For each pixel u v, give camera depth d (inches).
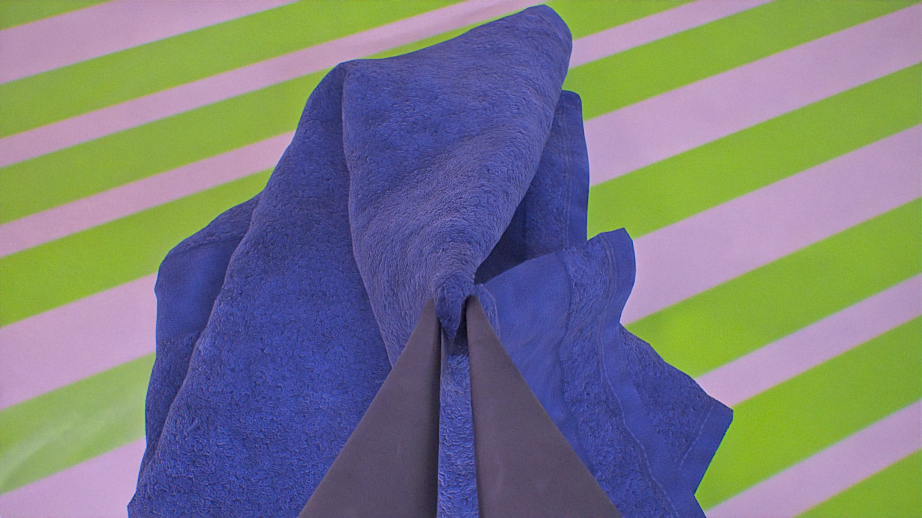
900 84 11.87
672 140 11.10
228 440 7.90
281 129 10.79
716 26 12.22
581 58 11.74
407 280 7.15
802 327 9.82
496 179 7.65
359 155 8.72
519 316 6.99
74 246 9.75
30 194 10.07
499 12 12.08
